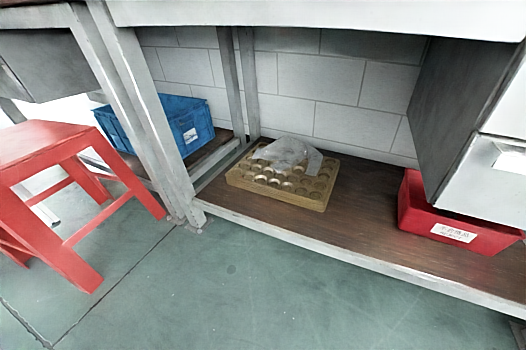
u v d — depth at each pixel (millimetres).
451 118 339
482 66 271
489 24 202
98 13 366
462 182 299
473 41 313
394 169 896
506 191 281
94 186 844
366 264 557
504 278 502
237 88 987
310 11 256
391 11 227
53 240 494
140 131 585
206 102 1181
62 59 775
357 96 857
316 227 634
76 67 823
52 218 761
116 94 500
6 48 636
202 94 1157
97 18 373
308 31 777
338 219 661
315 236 607
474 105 272
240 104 1045
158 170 676
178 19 327
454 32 216
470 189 300
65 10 391
